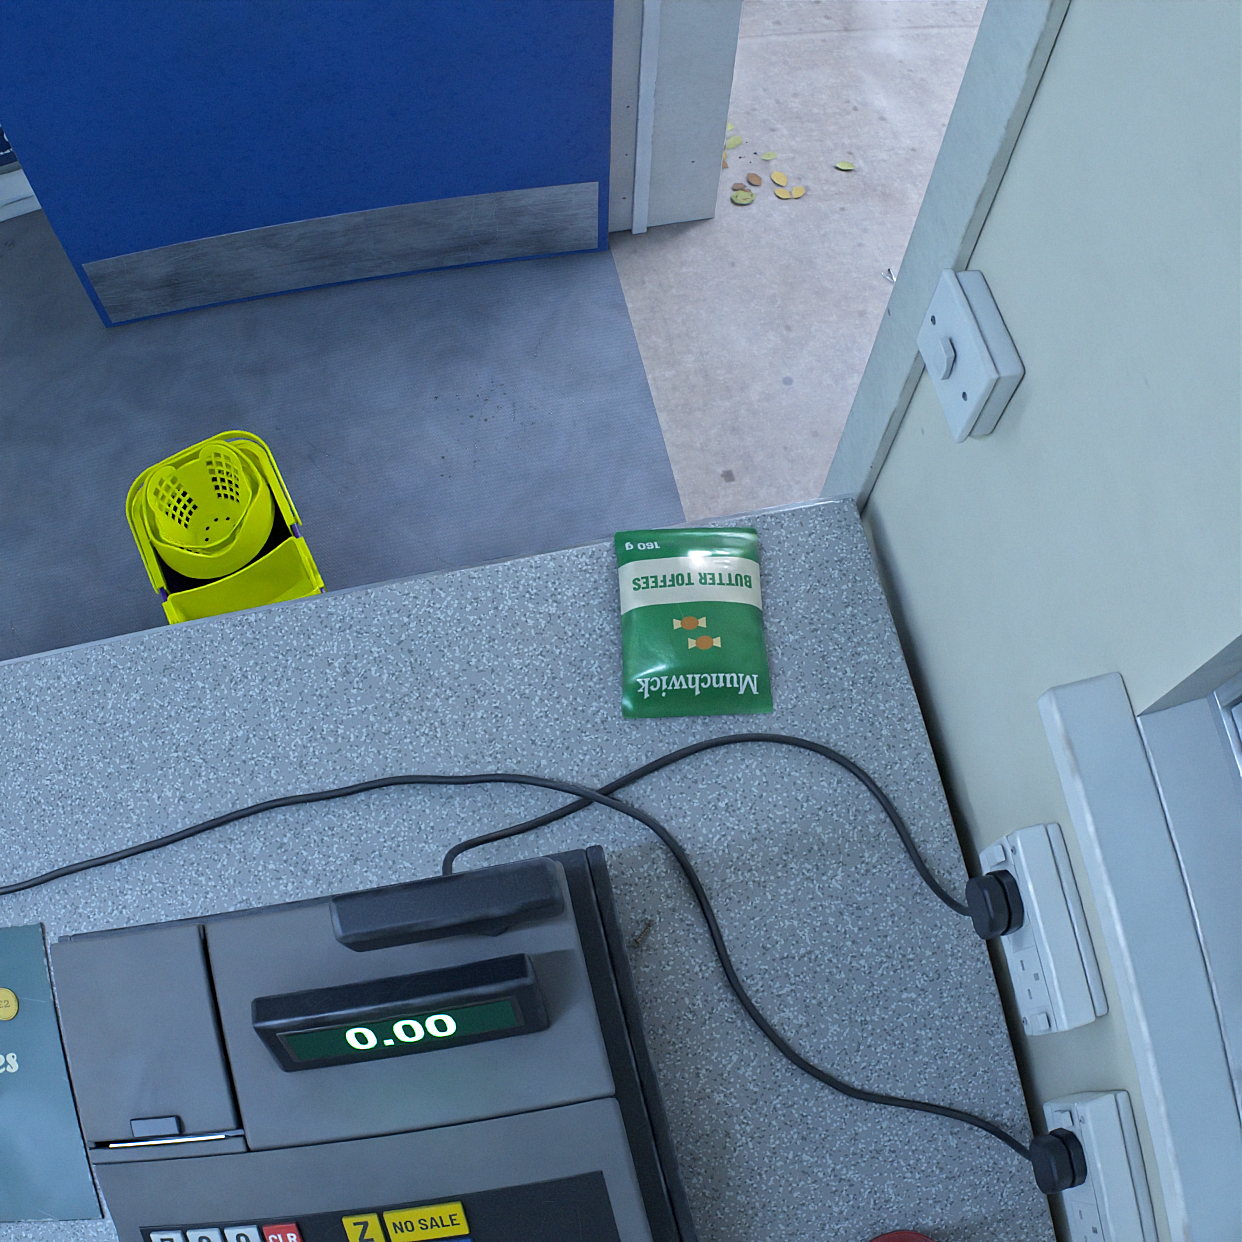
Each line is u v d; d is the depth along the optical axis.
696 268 2.310
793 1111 0.886
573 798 0.972
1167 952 0.624
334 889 0.937
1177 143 0.499
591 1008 0.732
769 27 2.586
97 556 2.053
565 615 1.027
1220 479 0.541
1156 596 0.627
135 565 2.049
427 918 0.641
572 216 2.193
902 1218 0.854
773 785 0.981
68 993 0.711
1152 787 0.659
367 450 2.143
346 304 2.257
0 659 1.974
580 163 2.057
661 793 0.976
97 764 0.963
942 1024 0.913
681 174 2.210
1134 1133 0.729
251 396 2.178
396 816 0.960
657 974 0.923
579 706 0.999
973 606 0.904
